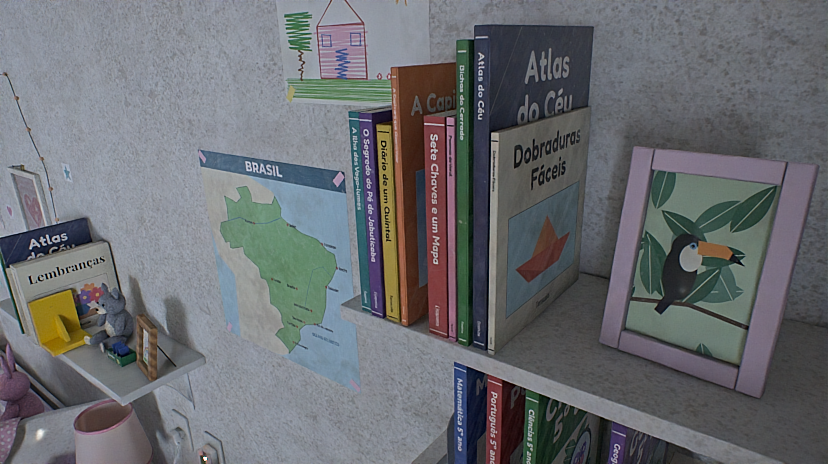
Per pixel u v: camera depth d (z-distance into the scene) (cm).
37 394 240.1
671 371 45.5
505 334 49.8
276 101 91.6
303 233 97.0
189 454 160.2
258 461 133.7
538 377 45.6
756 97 50.1
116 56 120.5
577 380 44.7
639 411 40.8
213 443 145.1
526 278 51.4
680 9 51.8
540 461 50.7
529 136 46.5
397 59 73.7
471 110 43.3
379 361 94.2
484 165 43.8
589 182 62.1
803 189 38.2
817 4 45.6
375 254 53.8
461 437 54.7
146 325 123.8
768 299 40.2
